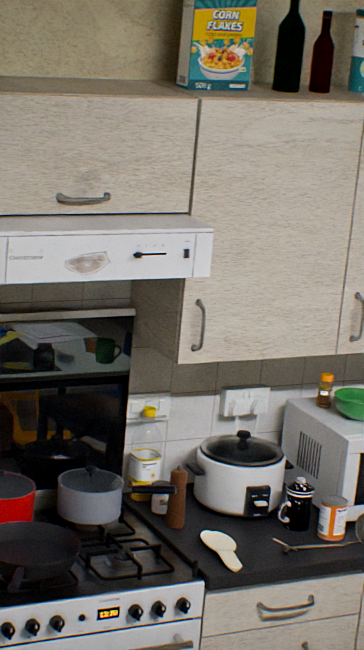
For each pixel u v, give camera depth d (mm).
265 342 4164
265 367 4571
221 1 3965
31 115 3668
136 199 3860
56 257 3643
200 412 4514
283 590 4087
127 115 3781
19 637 3749
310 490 4254
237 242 4031
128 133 3797
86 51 4028
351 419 4427
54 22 3964
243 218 4018
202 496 4344
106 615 3845
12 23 3915
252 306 4111
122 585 3884
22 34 3935
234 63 4039
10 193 3703
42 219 3727
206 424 4536
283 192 4049
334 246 4173
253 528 4273
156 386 4419
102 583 3885
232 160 3952
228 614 4027
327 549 4179
